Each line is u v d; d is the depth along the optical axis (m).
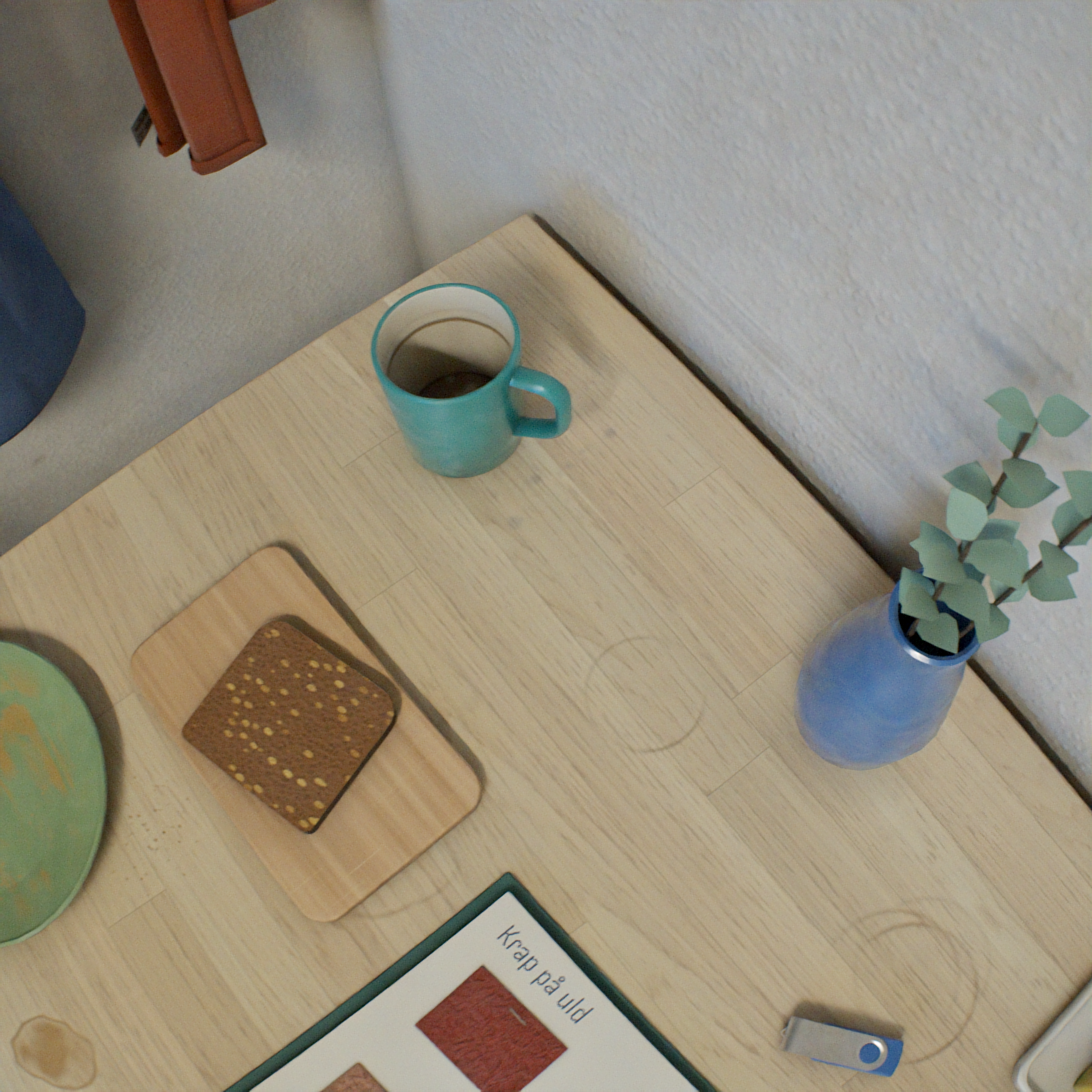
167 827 0.533
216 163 0.652
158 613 0.586
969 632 0.405
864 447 0.546
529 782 0.538
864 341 0.486
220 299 0.893
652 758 0.540
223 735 0.535
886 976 0.484
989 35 0.296
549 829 0.527
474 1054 0.468
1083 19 0.255
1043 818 0.512
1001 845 0.508
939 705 0.430
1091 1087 0.416
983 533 0.321
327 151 0.835
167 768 0.547
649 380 0.637
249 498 0.615
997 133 0.326
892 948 0.490
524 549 0.593
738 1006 0.483
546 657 0.566
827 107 0.398
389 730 0.539
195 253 0.828
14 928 0.492
